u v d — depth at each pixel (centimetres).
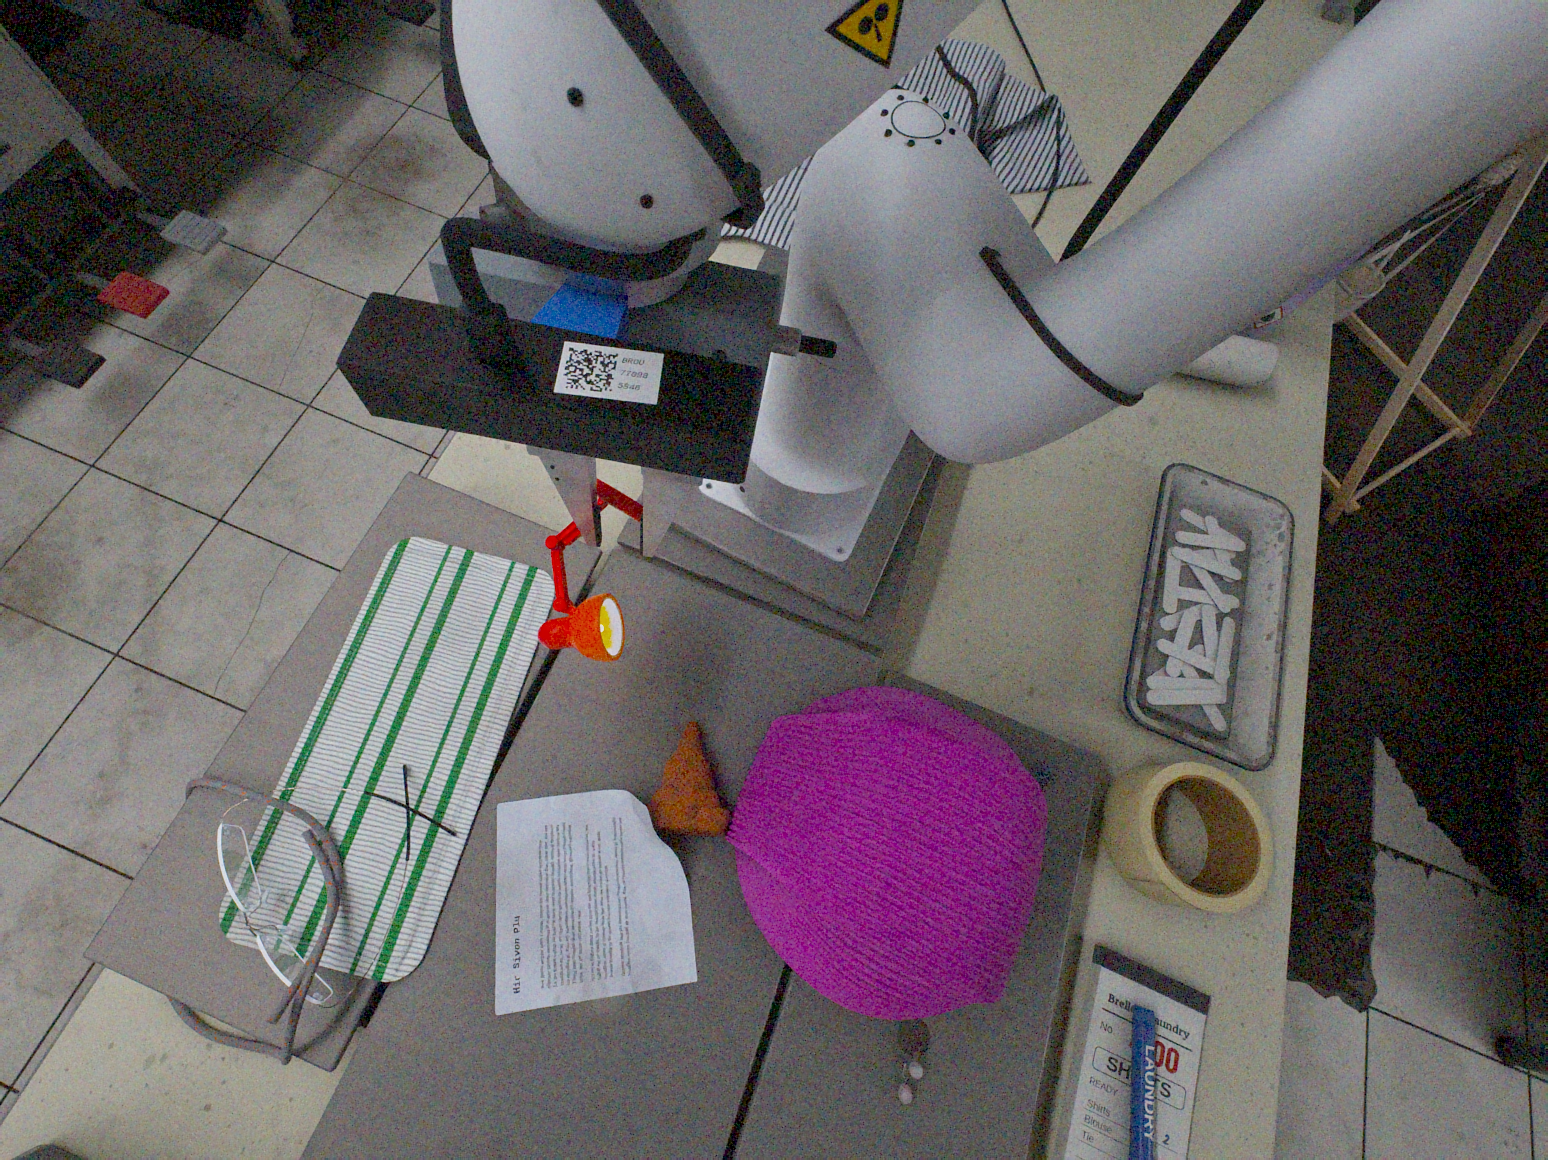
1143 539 60.0
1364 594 163.9
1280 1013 47.4
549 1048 38.8
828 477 43.9
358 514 148.4
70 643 133.7
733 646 48.2
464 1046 38.5
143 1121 39.9
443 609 47.0
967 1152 38.9
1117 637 56.5
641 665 47.1
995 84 73.6
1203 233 18.3
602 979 40.1
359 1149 36.5
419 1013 38.9
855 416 39.0
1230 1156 44.2
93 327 158.9
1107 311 20.3
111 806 124.3
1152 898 48.9
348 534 146.6
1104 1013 45.3
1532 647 152.3
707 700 46.7
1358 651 158.3
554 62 12.5
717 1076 39.1
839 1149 38.4
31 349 137.8
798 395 38.5
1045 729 53.2
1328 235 18.0
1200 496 60.5
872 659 48.7
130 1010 41.8
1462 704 156.1
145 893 39.8
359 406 157.8
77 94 183.5
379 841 41.6
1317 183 16.9
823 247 28.7
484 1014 39.1
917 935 31.3
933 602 56.1
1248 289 19.3
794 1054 39.8
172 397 154.4
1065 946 47.7
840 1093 39.3
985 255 23.1
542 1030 39.1
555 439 20.6
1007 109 75.4
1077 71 82.6
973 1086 40.0
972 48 74.5
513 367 19.4
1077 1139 42.6
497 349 18.9
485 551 49.0
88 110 181.9
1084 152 77.5
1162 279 19.3
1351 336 193.7
